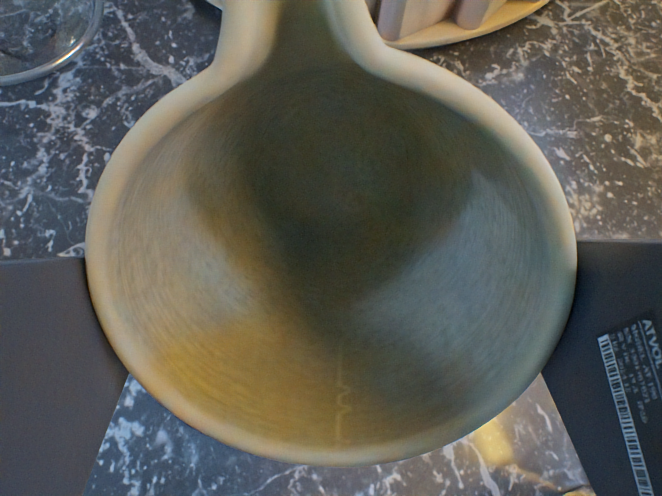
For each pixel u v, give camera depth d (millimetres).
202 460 229
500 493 228
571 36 351
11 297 56
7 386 55
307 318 121
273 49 66
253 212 132
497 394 80
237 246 122
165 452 230
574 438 74
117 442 231
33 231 273
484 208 99
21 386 58
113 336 77
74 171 290
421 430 88
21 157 292
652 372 55
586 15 361
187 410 85
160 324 89
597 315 66
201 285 105
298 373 106
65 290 68
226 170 118
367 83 115
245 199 129
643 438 57
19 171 288
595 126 319
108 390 80
